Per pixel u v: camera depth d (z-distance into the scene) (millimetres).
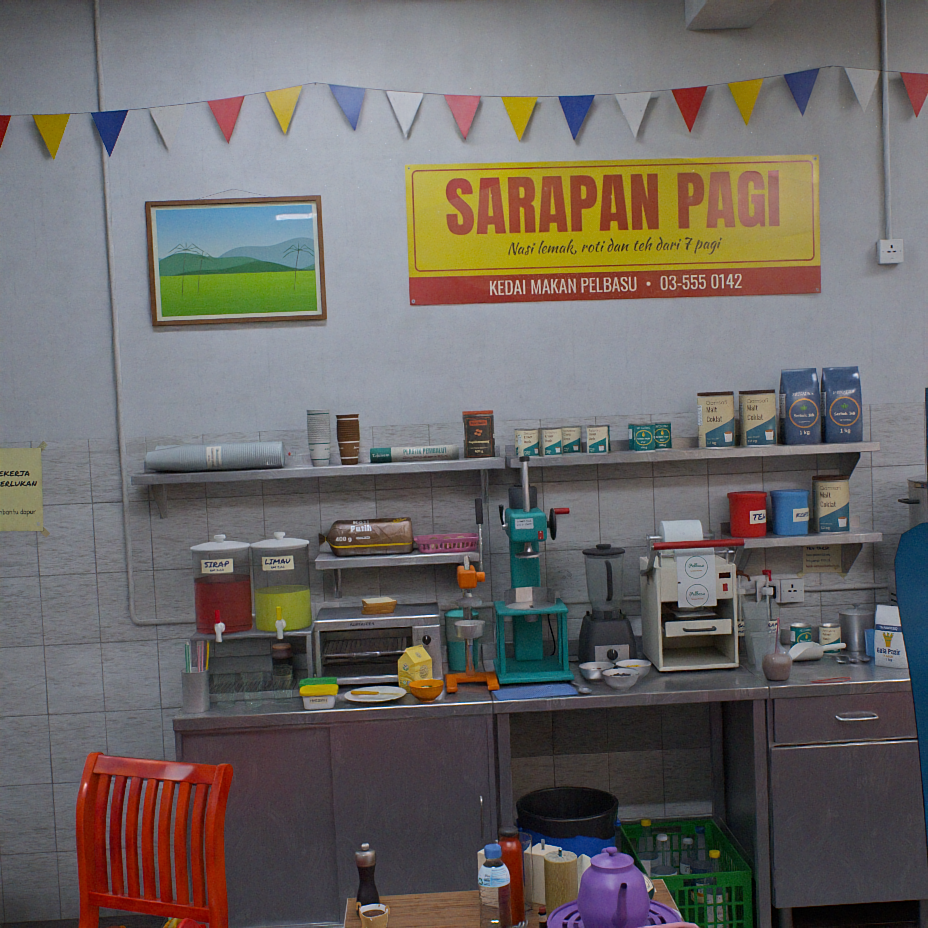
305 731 3936
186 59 4400
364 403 4495
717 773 4577
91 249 4421
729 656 4278
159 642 4510
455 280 4483
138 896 3336
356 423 4375
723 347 4543
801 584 4568
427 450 4428
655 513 4566
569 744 4599
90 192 4410
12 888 4535
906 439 4593
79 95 4390
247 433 4482
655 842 4547
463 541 4348
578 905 2346
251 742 3930
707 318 4535
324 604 4493
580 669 4119
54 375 4440
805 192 4523
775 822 3998
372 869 2635
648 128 4487
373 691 4013
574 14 4453
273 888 3959
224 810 3254
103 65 4388
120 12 4381
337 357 4482
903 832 4019
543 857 2649
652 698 3943
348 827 3941
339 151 4442
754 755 3982
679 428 4553
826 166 4524
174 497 4483
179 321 4432
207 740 3924
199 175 4424
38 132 4391
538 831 4078
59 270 4420
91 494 4471
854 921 4245
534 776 4600
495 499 4536
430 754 3940
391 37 4428
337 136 4439
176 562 4496
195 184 4425
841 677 4030
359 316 4477
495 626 4562
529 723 4588
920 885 4031
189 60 4401
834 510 4414
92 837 3408
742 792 4370
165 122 4378
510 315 4502
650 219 4504
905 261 4556
